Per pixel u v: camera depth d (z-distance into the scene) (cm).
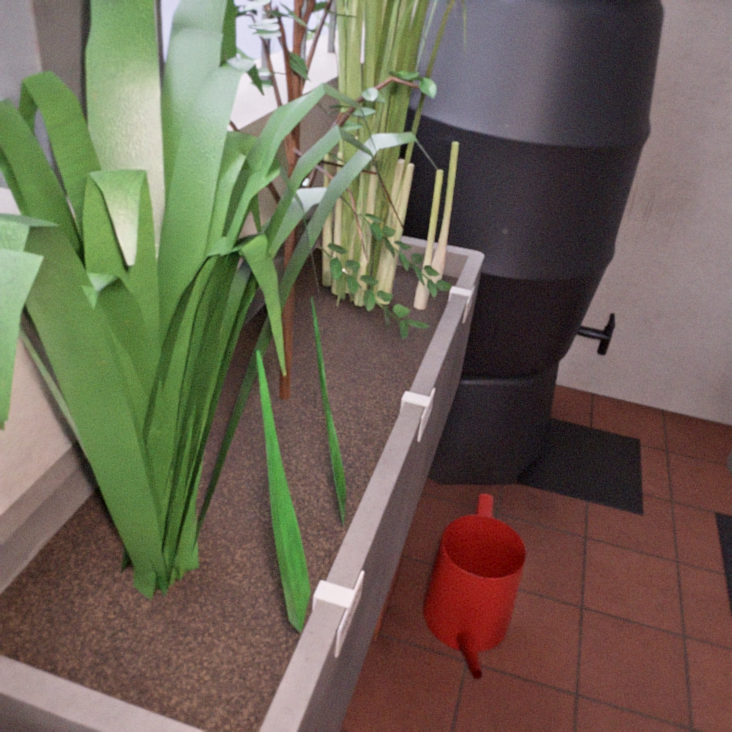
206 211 44.1
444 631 130.0
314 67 117.8
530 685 125.9
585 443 185.7
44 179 39.9
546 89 117.9
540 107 119.1
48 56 55.7
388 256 97.2
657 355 195.2
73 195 40.6
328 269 102.7
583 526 160.6
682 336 190.4
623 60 118.3
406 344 92.4
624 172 131.3
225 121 42.7
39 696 44.7
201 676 51.1
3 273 30.9
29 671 46.0
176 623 54.6
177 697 49.6
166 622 54.6
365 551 57.4
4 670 45.9
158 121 44.5
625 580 148.3
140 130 44.4
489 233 131.6
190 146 44.0
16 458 58.1
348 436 75.6
